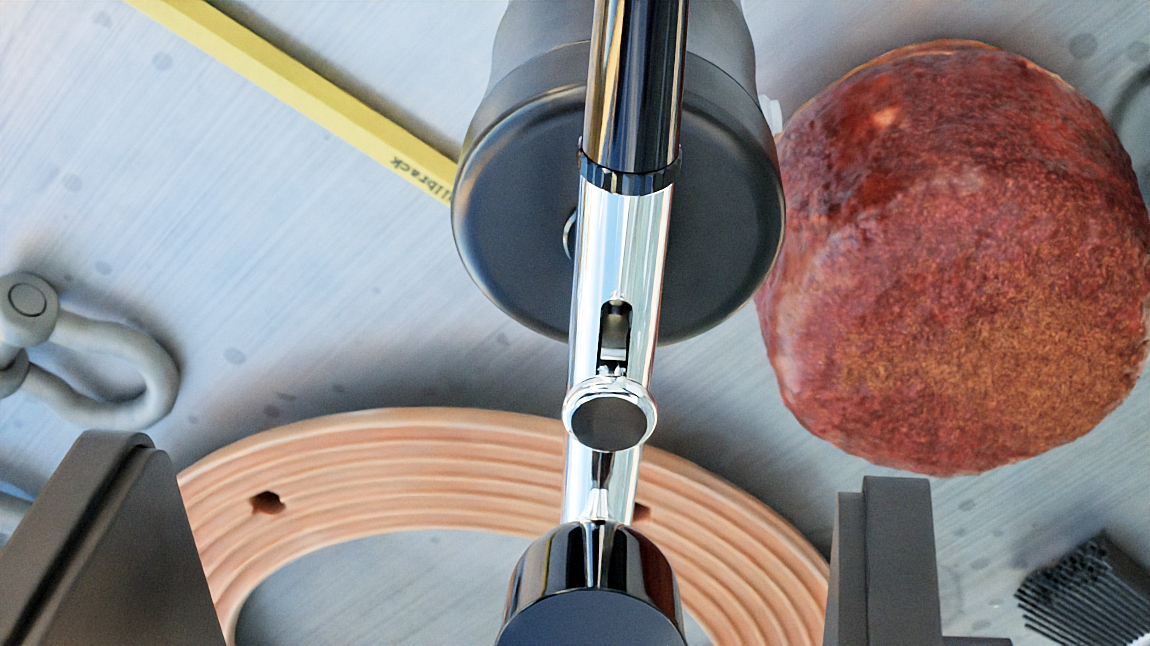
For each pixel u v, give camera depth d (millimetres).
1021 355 271
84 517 103
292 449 364
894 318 267
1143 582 399
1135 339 268
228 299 355
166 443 394
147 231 341
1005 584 417
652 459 357
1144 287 261
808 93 303
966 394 278
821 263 265
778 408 370
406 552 420
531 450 356
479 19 296
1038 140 259
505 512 375
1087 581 394
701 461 386
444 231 336
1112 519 394
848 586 93
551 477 365
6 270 352
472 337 359
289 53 304
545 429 353
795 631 405
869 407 283
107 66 308
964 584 418
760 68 300
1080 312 263
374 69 306
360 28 299
